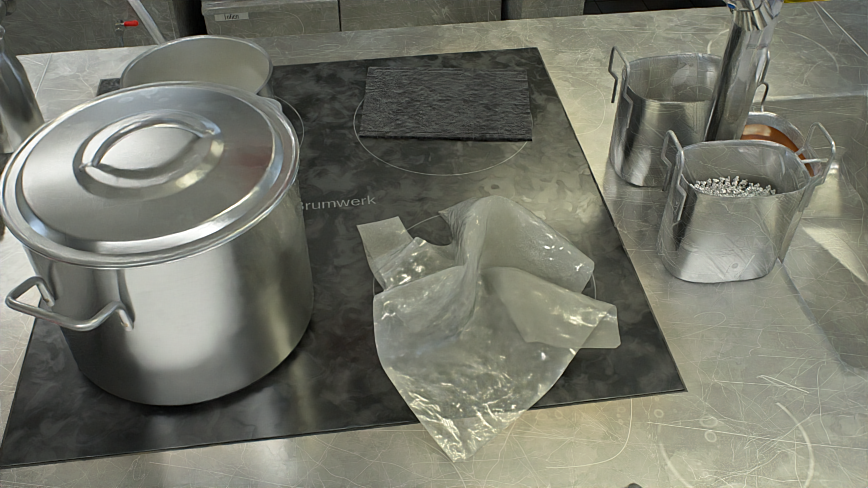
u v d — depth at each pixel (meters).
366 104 1.286
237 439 0.857
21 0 2.471
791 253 1.272
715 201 0.930
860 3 1.539
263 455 0.845
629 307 0.989
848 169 1.394
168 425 0.869
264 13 2.800
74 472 0.829
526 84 1.327
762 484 0.820
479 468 0.834
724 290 1.010
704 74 1.158
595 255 1.052
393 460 0.841
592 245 1.066
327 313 0.982
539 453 0.847
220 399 0.893
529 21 1.484
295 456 0.844
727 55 0.957
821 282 1.228
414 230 1.086
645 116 1.077
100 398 0.893
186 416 0.877
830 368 0.924
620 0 3.505
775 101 1.308
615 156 1.164
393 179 1.161
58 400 0.891
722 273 1.006
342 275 1.027
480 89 1.316
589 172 1.173
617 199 1.133
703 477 0.826
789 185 0.993
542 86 1.330
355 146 1.216
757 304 0.994
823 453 0.845
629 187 1.151
